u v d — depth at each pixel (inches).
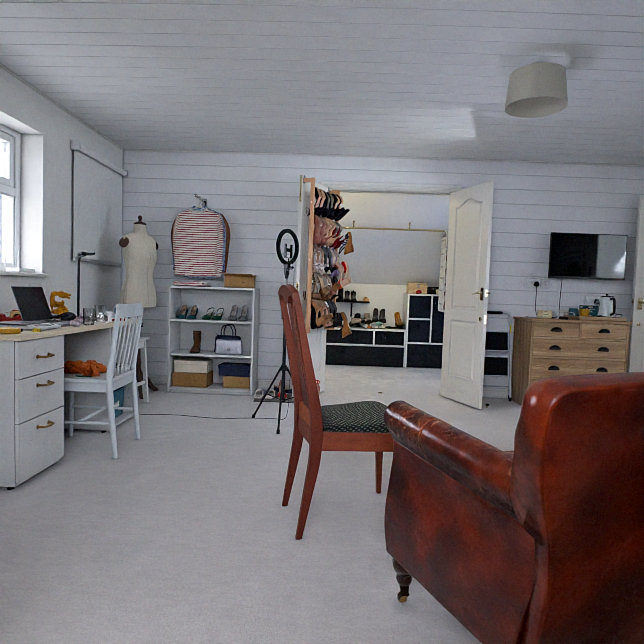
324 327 192.04
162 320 196.77
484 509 46.45
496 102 134.44
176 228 186.04
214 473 104.61
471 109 140.20
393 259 266.66
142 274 173.57
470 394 176.71
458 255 184.84
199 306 194.13
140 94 137.50
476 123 151.33
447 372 190.44
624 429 36.81
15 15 98.08
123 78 127.13
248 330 194.23
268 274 194.68
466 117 146.61
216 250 186.22
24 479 94.37
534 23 94.97
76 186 157.85
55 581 64.18
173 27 101.30
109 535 76.78
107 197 179.89
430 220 243.82
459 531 49.36
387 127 158.08
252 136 172.21
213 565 69.55
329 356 268.59
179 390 184.55
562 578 38.93
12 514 82.34
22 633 54.23
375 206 238.30
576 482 36.79
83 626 55.85
